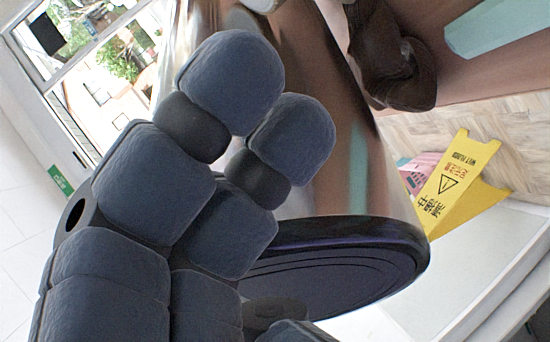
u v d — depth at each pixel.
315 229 0.130
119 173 0.055
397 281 0.198
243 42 0.058
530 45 0.186
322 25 0.244
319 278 0.165
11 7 3.217
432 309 1.527
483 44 0.189
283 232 0.128
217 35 0.063
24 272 2.143
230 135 0.065
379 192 0.152
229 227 0.068
